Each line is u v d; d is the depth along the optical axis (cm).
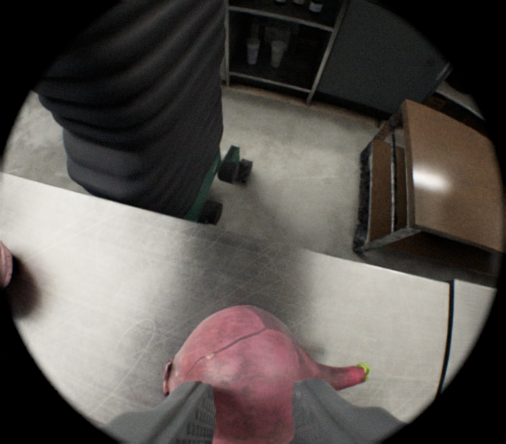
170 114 39.9
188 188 68.4
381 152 112.3
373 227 98.4
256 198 116.6
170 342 14.4
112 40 23.1
